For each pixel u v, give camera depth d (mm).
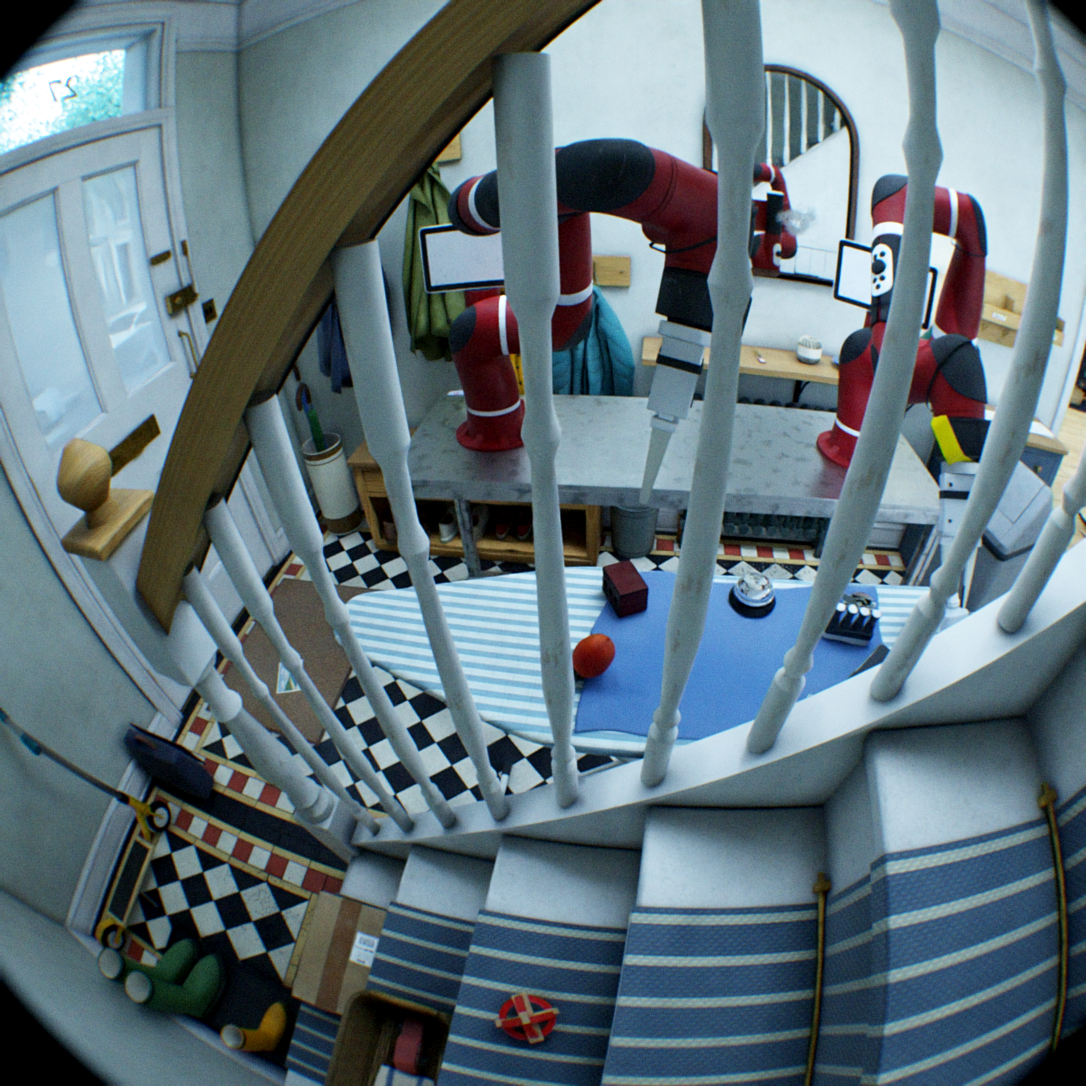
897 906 319
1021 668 401
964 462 571
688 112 1342
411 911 848
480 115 1437
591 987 585
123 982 566
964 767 420
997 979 210
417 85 194
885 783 430
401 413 359
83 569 1191
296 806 955
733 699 743
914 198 207
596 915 691
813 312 1717
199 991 754
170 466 386
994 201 1207
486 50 179
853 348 1052
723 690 757
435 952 779
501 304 1086
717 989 427
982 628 412
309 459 2215
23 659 902
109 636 1284
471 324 1095
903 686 454
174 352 1518
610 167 403
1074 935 189
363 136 213
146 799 1324
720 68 183
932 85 154
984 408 555
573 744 705
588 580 952
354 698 1764
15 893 555
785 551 2290
